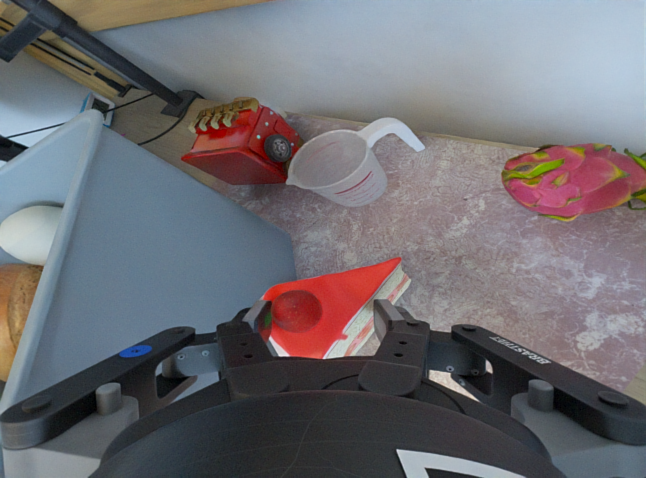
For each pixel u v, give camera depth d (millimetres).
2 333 256
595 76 253
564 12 216
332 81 450
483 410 70
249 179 469
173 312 211
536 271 281
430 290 316
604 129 304
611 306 248
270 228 385
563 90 281
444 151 375
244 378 71
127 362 93
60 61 923
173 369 113
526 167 220
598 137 319
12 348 257
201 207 282
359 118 530
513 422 66
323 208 425
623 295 247
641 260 251
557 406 77
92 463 64
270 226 387
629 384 227
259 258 335
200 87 766
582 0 204
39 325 137
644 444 66
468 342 109
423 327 120
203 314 233
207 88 748
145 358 96
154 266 212
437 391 78
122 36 664
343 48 365
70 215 168
